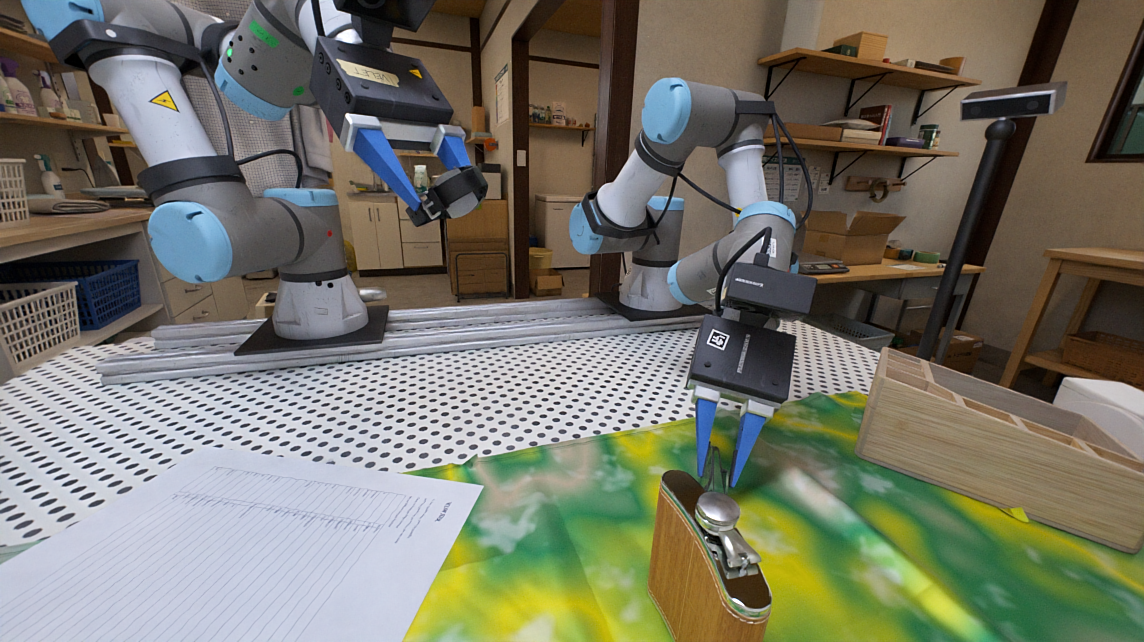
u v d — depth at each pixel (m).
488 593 0.290
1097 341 2.249
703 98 0.518
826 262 1.864
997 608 0.293
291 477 0.390
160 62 0.452
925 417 0.403
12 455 0.406
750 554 0.205
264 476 0.390
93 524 0.332
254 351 0.566
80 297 1.654
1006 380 2.311
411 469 0.407
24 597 0.275
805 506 0.377
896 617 0.284
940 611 0.286
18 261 1.836
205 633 0.256
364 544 0.323
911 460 0.418
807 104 2.032
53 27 0.411
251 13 0.373
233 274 0.493
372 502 0.364
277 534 0.328
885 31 2.050
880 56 1.858
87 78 3.589
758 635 0.190
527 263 3.741
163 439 0.437
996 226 2.696
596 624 0.271
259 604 0.275
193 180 0.456
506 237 3.877
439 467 0.410
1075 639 0.274
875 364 0.688
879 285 2.066
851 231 1.933
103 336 1.666
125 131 2.343
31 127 2.071
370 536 0.330
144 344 0.659
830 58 1.739
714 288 0.511
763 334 0.401
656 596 0.280
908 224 2.549
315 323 0.605
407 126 0.345
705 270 0.504
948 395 0.426
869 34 1.811
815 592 0.299
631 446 0.454
